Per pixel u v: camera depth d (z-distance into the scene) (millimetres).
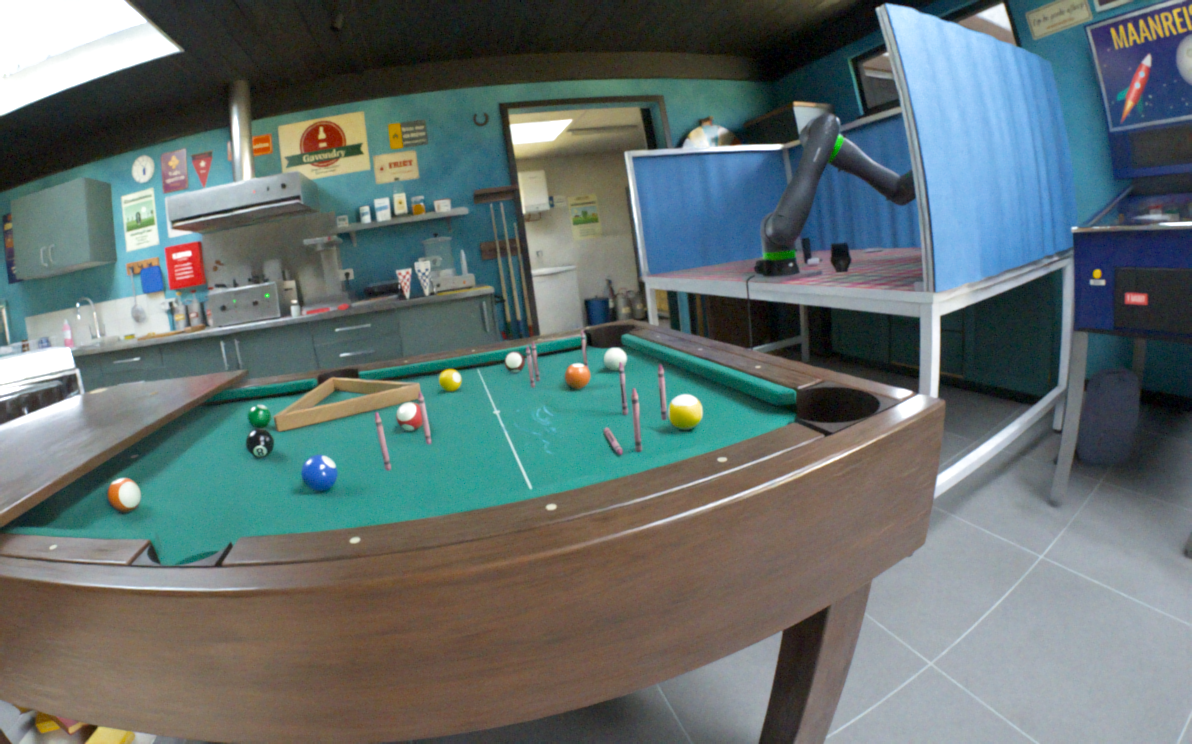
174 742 676
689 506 365
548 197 6026
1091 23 887
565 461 590
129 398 968
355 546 374
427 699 330
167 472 657
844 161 1498
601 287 6190
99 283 2776
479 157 3154
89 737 600
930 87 862
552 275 5478
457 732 336
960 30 890
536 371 1005
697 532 357
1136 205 859
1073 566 589
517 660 339
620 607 350
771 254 1659
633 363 1026
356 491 570
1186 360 722
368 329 2532
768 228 1545
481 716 338
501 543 361
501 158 3176
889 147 2019
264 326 2407
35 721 585
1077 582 540
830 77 2853
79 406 910
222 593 302
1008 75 943
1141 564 426
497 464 612
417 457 669
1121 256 622
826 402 556
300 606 311
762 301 3385
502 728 797
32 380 1290
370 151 3045
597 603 347
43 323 2692
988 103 919
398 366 1194
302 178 2625
